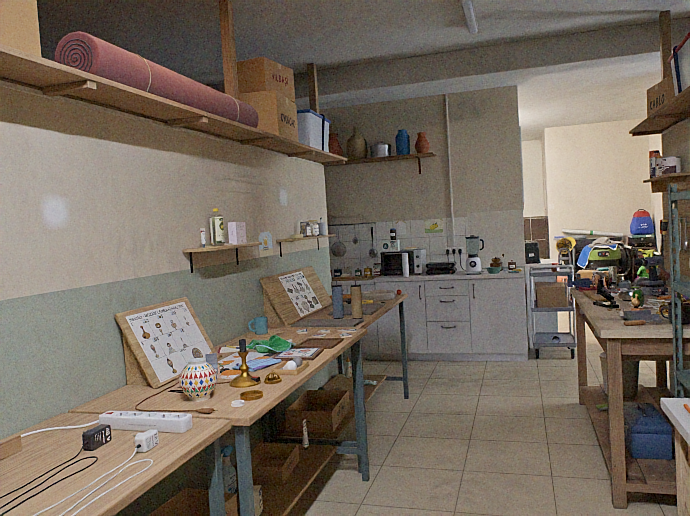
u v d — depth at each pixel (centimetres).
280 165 394.6
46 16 343.5
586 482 306.7
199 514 237.2
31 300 189.2
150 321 241.1
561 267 607.2
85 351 211.4
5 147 182.1
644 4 385.3
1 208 179.7
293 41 417.2
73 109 211.1
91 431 162.3
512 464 334.4
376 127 646.0
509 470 326.8
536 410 423.7
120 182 234.3
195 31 384.3
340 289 362.3
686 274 359.3
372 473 333.9
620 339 272.5
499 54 454.4
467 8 356.6
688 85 297.5
